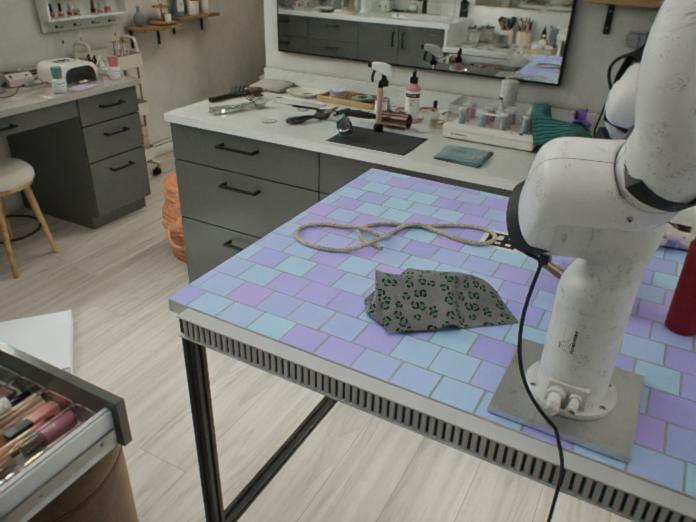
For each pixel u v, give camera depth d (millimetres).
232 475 1788
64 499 1212
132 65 3515
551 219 633
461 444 827
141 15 3738
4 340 2260
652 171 528
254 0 4830
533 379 865
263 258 1212
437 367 918
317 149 1898
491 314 1039
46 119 2744
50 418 1088
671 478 738
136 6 3734
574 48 2014
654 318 1054
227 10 4575
